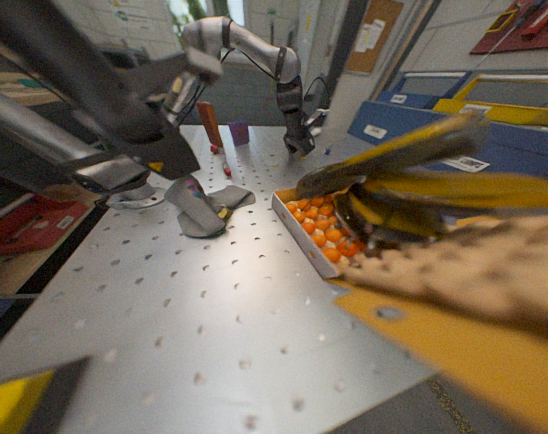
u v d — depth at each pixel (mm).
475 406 535
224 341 177
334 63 1670
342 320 200
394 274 137
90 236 273
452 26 817
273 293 220
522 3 620
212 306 203
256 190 421
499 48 691
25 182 833
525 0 613
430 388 561
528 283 72
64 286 209
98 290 211
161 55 2158
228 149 644
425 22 904
